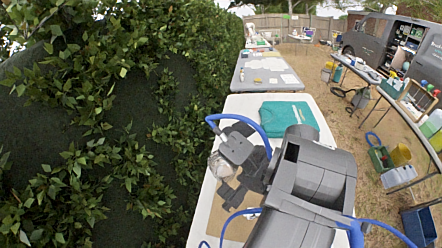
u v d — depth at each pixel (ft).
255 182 0.551
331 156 0.198
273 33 16.841
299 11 54.466
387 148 2.398
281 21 14.728
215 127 0.592
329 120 4.570
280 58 4.916
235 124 2.432
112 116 1.139
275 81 3.398
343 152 0.200
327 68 6.746
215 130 0.593
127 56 1.103
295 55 11.663
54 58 0.320
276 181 0.204
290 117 2.035
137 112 1.539
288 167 0.215
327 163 0.191
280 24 16.692
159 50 1.683
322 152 0.212
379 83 2.315
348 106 4.779
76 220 0.469
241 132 2.275
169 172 2.219
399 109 1.361
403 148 1.577
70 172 0.524
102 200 0.853
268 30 16.694
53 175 0.399
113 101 1.141
